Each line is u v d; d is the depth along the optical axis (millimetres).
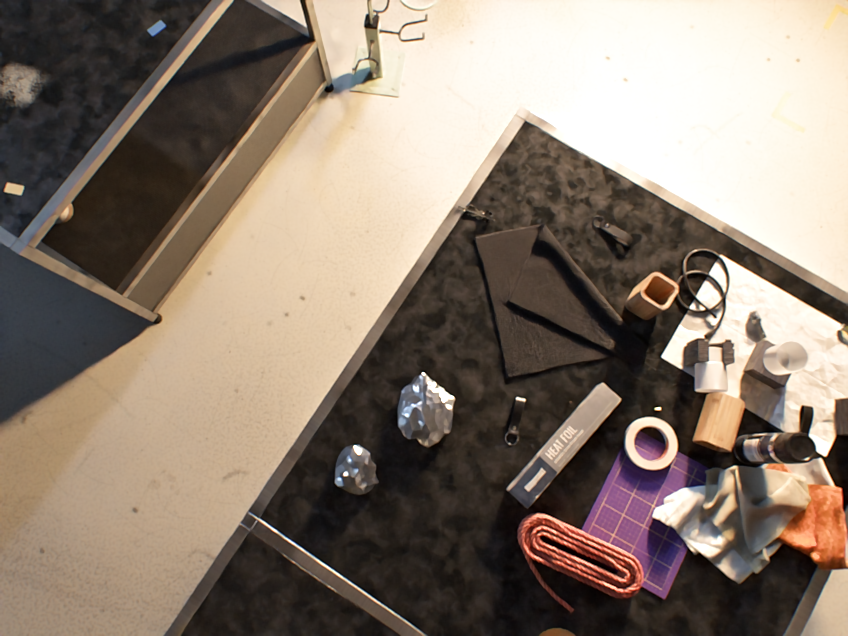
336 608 1387
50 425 2284
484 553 1409
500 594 1392
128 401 2300
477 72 2564
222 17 2256
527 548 1353
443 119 2522
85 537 2205
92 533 2208
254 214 2444
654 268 1541
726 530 1399
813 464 1429
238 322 2358
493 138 2504
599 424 1412
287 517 1427
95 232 2095
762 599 1387
